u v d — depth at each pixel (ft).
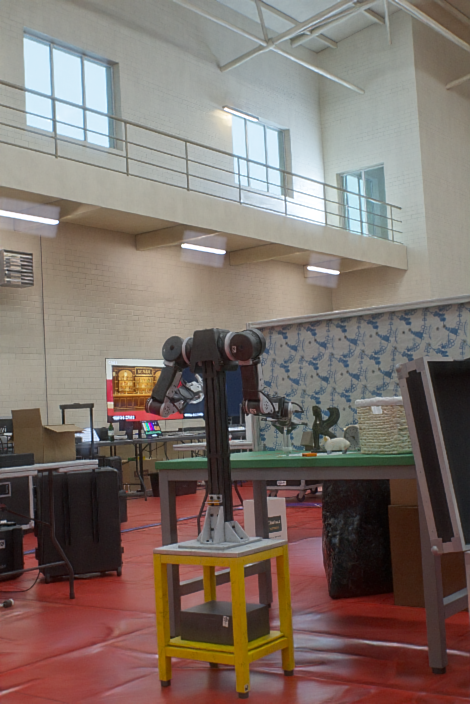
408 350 13.350
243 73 70.693
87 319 55.478
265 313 70.213
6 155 42.402
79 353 54.722
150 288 60.174
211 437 10.730
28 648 12.620
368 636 12.257
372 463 10.858
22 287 50.085
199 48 66.582
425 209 73.175
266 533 14.567
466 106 81.737
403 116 74.404
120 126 59.484
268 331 14.785
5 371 50.292
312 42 77.638
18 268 51.633
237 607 9.882
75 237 55.287
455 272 76.700
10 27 52.702
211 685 10.379
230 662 9.920
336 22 73.848
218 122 67.613
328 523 15.461
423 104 74.615
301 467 11.465
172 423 60.721
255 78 71.926
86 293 55.601
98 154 57.451
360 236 68.114
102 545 18.248
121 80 59.716
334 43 78.068
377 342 13.645
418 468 9.443
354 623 13.062
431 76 76.344
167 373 11.017
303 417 14.357
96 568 18.174
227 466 10.746
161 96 62.750
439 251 74.566
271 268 71.378
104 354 56.348
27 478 23.838
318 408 12.632
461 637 11.931
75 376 54.310
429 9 75.528
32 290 52.295
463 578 13.495
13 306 51.119
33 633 13.539
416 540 13.969
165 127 62.798
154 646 12.348
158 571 10.522
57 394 53.089
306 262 73.698
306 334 14.367
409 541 14.040
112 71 59.928
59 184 44.847
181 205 52.055
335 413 12.716
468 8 76.489
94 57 58.625
